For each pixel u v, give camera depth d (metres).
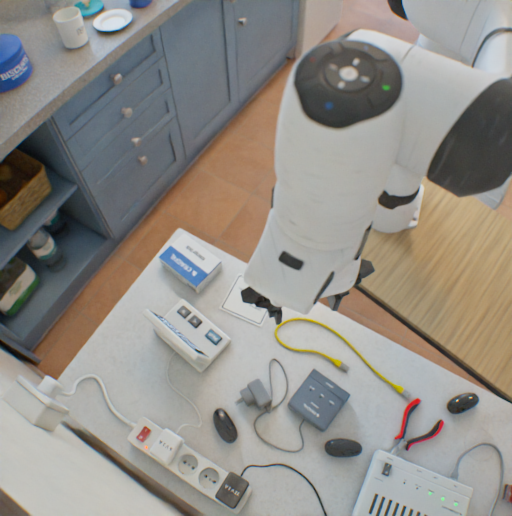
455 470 0.778
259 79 2.252
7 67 1.094
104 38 1.258
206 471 0.784
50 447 0.589
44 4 1.380
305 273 0.357
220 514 0.767
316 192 0.297
